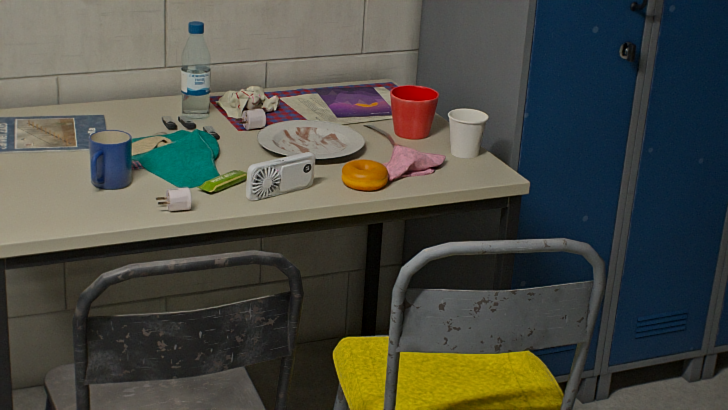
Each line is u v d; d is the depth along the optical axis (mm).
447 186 2648
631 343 3299
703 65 3043
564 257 3100
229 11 3060
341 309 3521
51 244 2323
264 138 2787
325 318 3511
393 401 2282
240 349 2132
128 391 2410
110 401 2375
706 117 3108
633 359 3324
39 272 3124
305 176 2573
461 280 3219
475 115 2826
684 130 3096
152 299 3278
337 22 3184
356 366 2532
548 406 2440
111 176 2516
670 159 3114
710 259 3296
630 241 3164
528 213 3005
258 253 2063
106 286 1984
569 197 3035
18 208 2426
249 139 2827
